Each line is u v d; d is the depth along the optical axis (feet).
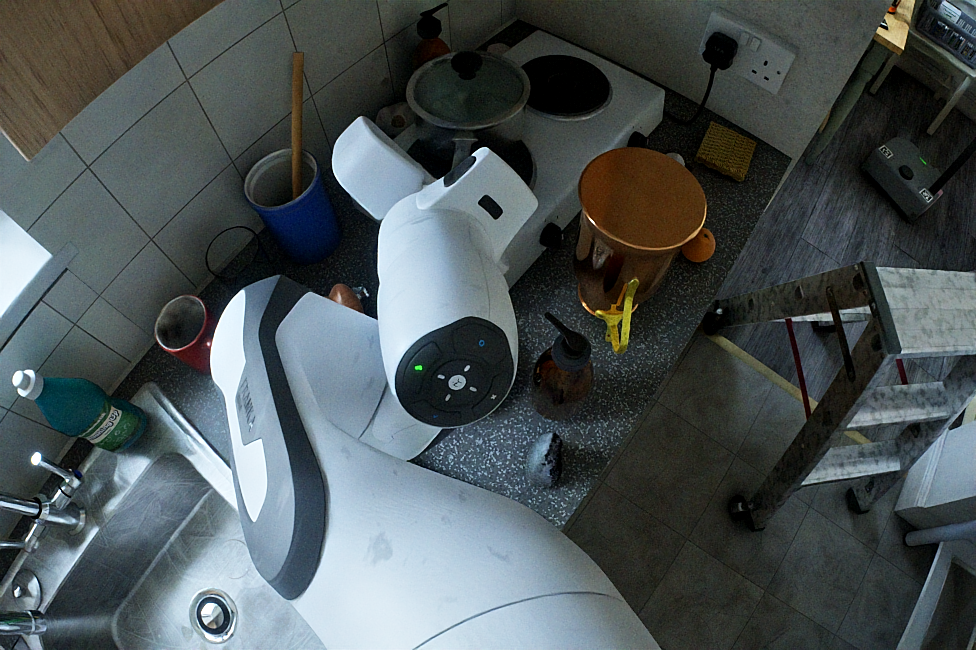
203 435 2.070
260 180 2.134
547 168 2.350
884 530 4.707
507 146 2.286
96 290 1.797
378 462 0.687
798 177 6.583
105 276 1.807
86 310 1.795
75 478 1.762
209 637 2.164
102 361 2.004
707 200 2.612
